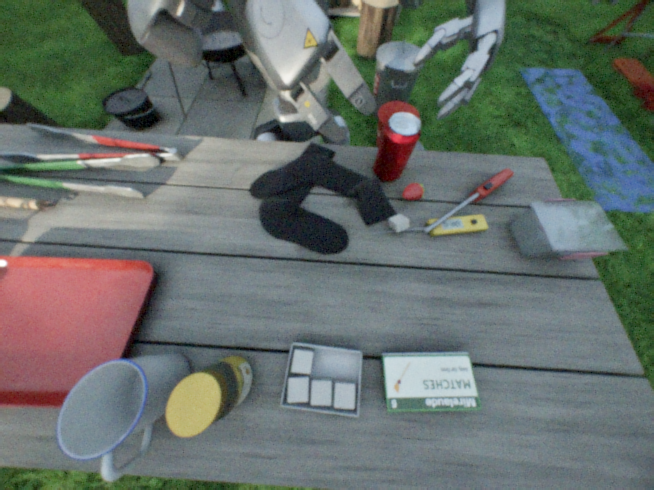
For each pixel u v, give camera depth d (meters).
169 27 0.255
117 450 0.255
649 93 1.826
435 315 0.328
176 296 0.331
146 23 0.240
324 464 0.254
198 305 0.327
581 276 0.360
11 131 0.471
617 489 0.251
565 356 0.308
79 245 0.372
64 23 2.100
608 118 1.747
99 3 1.659
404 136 0.327
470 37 0.319
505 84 1.901
